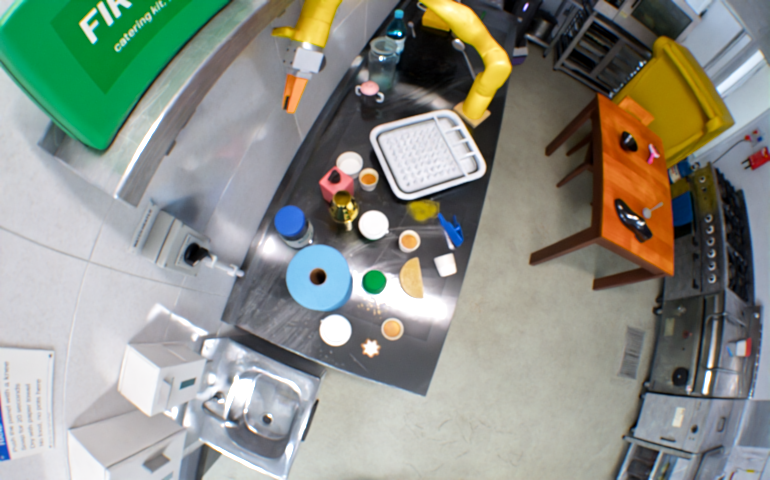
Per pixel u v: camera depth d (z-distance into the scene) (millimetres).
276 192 949
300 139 993
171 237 423
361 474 1480
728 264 1285
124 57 151
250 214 833
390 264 980
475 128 1174
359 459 1510
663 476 1099
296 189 1012
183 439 467
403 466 1524
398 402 1645
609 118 1502
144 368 389
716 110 1123
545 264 2000
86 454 195
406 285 938
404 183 1022
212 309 755
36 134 138
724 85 1728
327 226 989
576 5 1895
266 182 864
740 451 668
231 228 745
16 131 104
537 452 1613
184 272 481
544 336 1856
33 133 133
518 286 1932
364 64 1207
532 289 1938
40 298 185
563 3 2290
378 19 1183
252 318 877
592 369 1822
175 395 457
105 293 331
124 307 385
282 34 434
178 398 470
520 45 2322
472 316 1842
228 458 1383
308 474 1437
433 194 1066
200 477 876
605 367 1836
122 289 375
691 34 2026
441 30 1348
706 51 1823
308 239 924
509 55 1359
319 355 874
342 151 1072
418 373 893
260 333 868
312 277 787
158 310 498
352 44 1047
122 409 375
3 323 107
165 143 217
